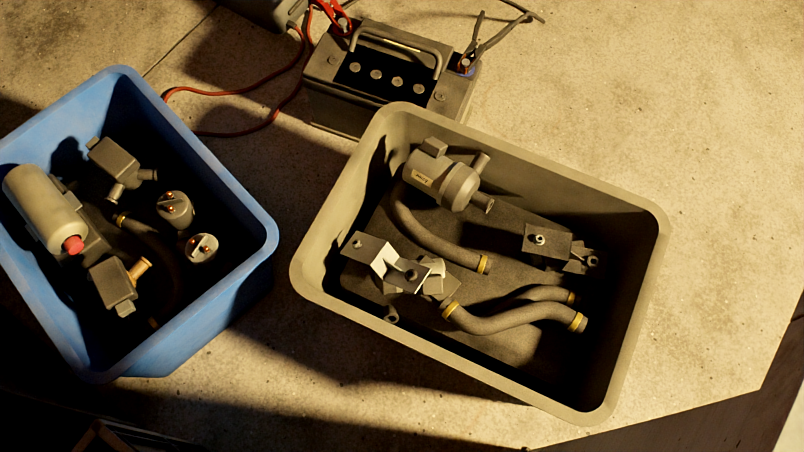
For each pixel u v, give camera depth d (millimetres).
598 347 1022
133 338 1015
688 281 1224
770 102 1398
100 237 1034
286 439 1090
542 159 1054
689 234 1264
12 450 729
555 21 1468
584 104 1380
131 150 1149
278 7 1344
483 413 1116
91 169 1134
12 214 1097
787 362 289
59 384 1008
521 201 1152
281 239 1235
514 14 1473
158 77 1377
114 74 1078
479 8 1477
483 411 1117
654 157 1332
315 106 1261
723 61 1439
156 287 1049
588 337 1092
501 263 1062
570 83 1401
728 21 1487
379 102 1160
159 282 1053
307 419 1104
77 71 1378
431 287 1024
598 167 1319
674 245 1254
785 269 1240
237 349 1148
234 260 1072
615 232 1107
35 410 728
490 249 1071
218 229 1097
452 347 1076
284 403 1113
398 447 1090
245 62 1398
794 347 291
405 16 1462
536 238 1002
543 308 983
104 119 1130
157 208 1022
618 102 1384
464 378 1139
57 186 1064
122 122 1165
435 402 1121
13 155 1037
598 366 983
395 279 1010
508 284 1047
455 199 1013
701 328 1188
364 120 1237
